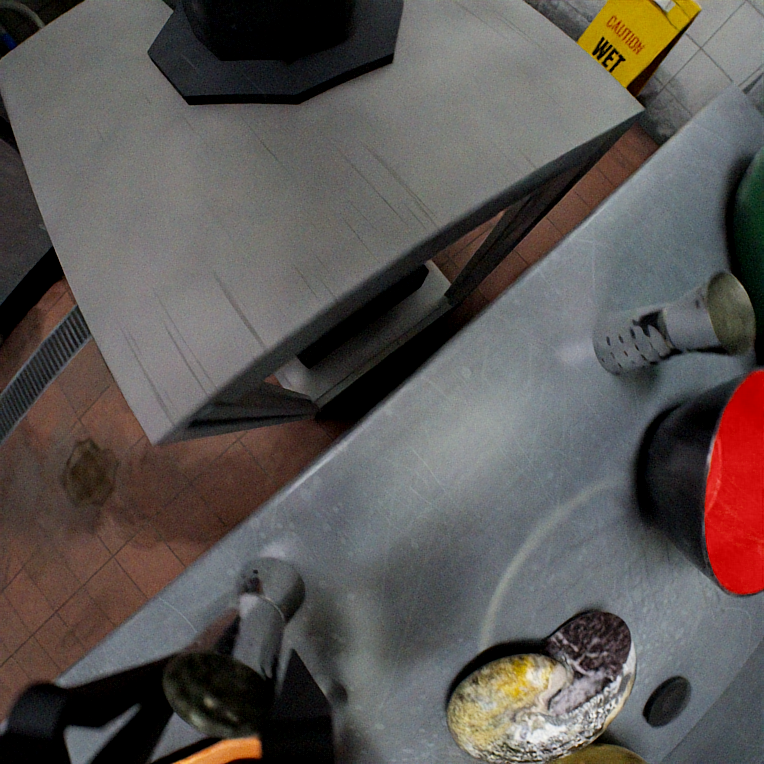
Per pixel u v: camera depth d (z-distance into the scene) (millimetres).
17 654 747
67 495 829
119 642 169
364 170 188
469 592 187
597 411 202
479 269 593
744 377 131
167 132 184
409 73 198
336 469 189
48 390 853
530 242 986
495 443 196
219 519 860
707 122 243
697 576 197
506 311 204
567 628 180
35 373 853
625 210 219
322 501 187
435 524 190
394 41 191
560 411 200
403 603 184
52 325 871
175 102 186
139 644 170
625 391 205
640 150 1073
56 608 785
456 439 195
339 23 177
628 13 646
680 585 195
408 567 187
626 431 203
